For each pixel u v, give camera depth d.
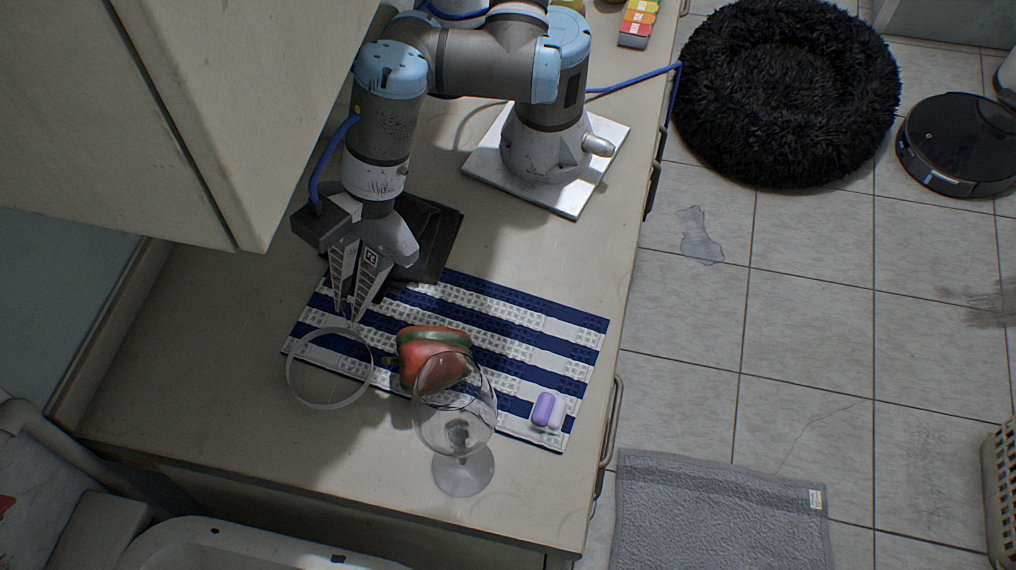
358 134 0.732
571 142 1.039
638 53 1.218
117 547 0.933
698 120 2.157
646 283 2.039
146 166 0.406
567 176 1.074
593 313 0.989
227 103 0.385
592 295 1.003
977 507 1.741
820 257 2.072
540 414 0.902
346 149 0.757
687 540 1.705
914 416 1.848
